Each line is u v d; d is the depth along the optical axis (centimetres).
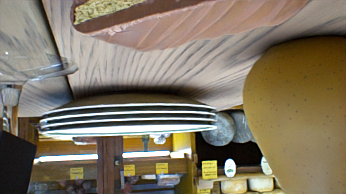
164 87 30.0
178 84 28.8
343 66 15.2
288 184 16.9
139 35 11.2
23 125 179.2
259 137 17.4
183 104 28.8
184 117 28.8
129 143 272.7
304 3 10.0
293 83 15.6
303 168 16.0
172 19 9.8
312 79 15.2
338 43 16.0
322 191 16.0
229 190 242.3
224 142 240.6
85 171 220.5
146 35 11.1
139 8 9.9
